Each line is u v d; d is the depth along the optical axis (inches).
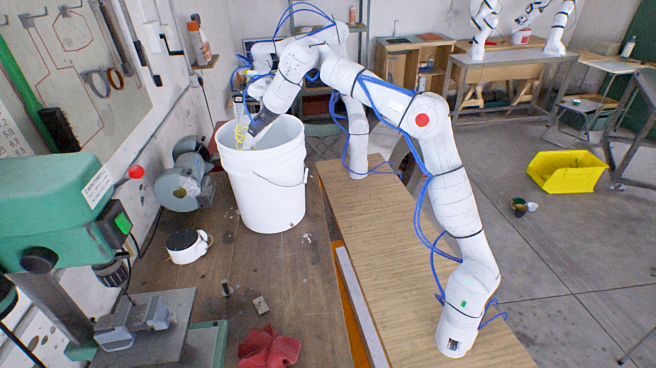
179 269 42.65
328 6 146.51
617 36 143.44
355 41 156.56
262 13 145.33
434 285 43.51
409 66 156.41
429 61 158.35
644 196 103.83
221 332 33.81
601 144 130.06
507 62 126.50
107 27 41.46
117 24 44.03
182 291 30.71
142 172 23.26
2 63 25.67
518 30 140.87
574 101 126.23
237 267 42.42
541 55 129.57
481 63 125.53
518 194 107.83
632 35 135.81
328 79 28.04
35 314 26.78
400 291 43.01
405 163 101.70
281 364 30.60
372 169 67.70
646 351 64.92
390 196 59.89
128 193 44.62
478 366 34.82
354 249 49.55
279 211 45.01
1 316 18.93
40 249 19.25
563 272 81.45
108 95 37.53
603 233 91.61
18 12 27.73
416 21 154.21
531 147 132.37
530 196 106.66
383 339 37.77
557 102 139.10
